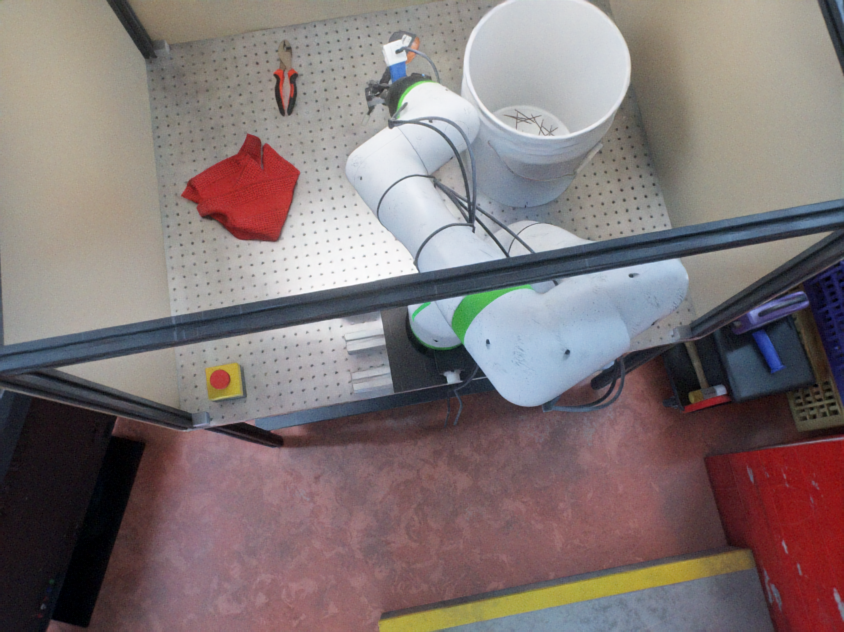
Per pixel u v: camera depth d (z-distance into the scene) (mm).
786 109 1101
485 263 833
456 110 1126
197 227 1625
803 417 2358
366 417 2388
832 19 925
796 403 2347
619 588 2090
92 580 2265
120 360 1254
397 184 1087
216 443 2374
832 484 1628
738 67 1217
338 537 2299
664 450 2352
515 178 1469
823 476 1658
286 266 1601
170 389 1486
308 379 1540
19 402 1765
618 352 926
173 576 2277
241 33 1743
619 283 920
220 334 824
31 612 2014
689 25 1364
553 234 1191
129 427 2390
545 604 2082
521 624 2073
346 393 1532
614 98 1357
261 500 2329
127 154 1481
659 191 1633
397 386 1487
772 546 1975
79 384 1021
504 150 1353
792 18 1049
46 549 2020
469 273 832
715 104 1317
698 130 1401
